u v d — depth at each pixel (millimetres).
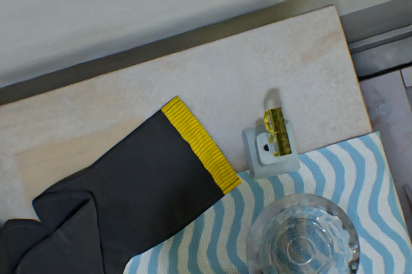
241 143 881
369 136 877
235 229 877
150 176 878
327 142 880
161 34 920
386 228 874
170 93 882
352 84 881
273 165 875
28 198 880
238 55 883
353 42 1566
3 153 881
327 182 878
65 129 882
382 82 1632
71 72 986
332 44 883
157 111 881
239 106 881
